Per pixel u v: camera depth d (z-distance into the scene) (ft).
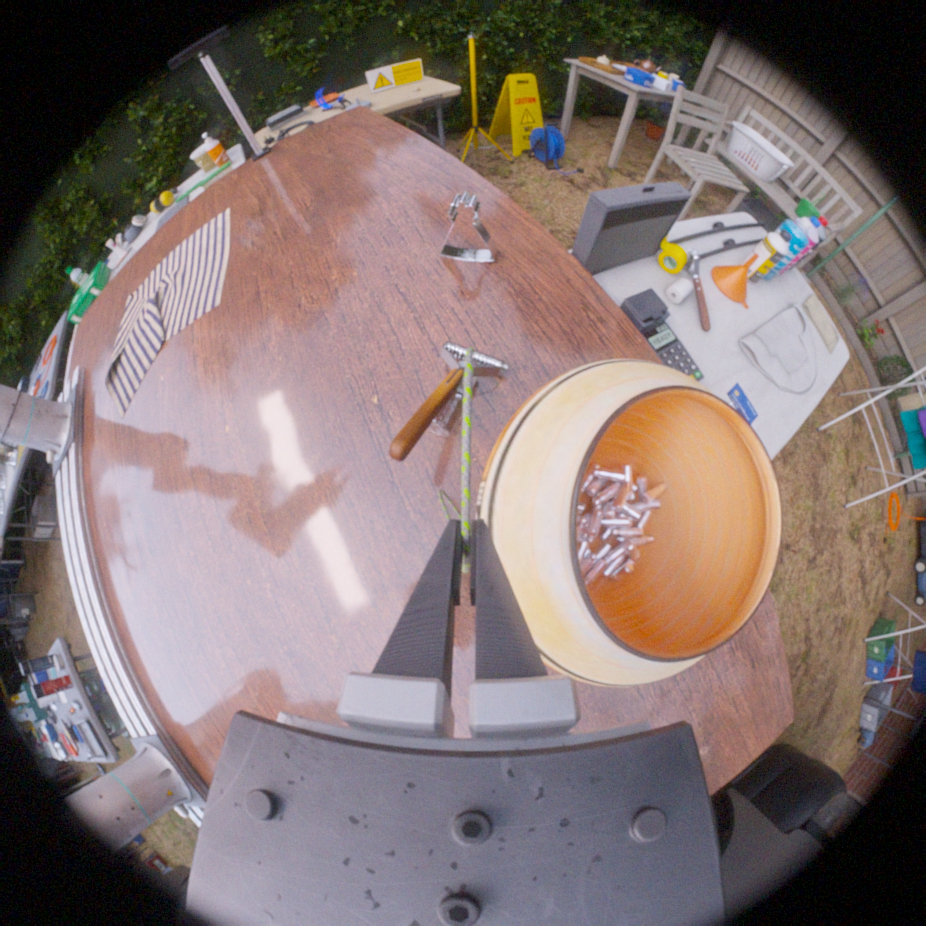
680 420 0.909
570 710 0.168
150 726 0.944
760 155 2.648
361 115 1.588
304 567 1.132
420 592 0.285
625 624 0.920
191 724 1.043
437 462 1.158
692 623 0.794
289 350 1.250
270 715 1.053
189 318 1.332
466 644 1.074
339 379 1.217
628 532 1.002
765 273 1.535
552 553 0.581
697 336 1.669
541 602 0.607
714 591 0.808
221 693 1.070
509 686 0.187
